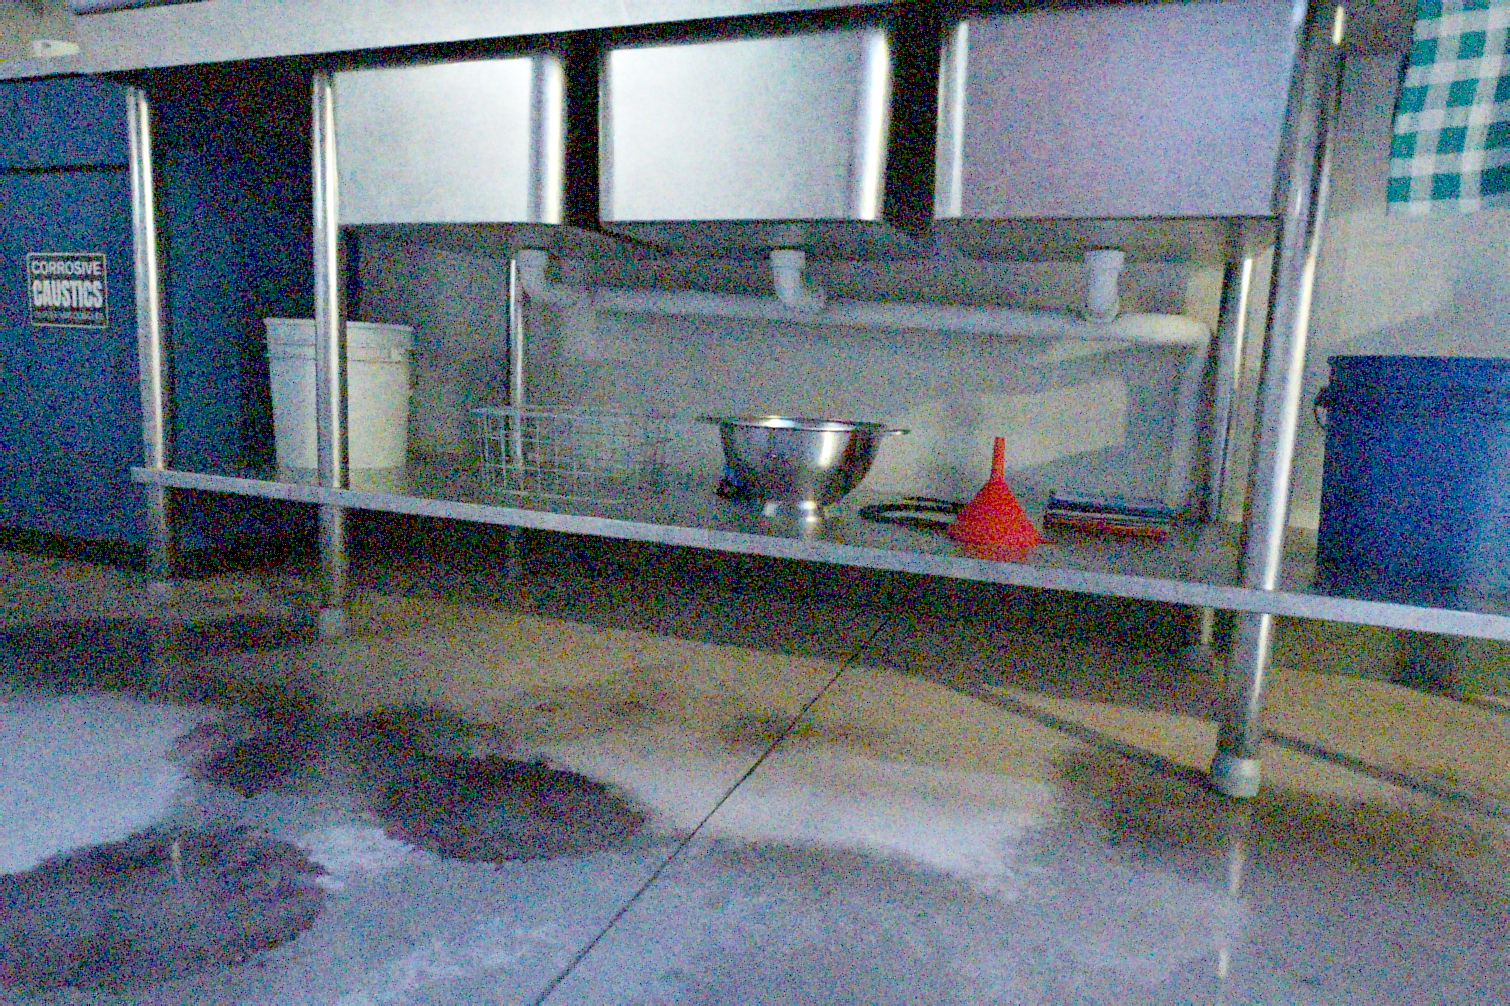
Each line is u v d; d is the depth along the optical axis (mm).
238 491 1409
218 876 761
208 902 725
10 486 1741
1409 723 1236
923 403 1596
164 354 1466
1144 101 947
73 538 1790
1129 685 1340
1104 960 702
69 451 1676
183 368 1609
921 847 857
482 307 1875
